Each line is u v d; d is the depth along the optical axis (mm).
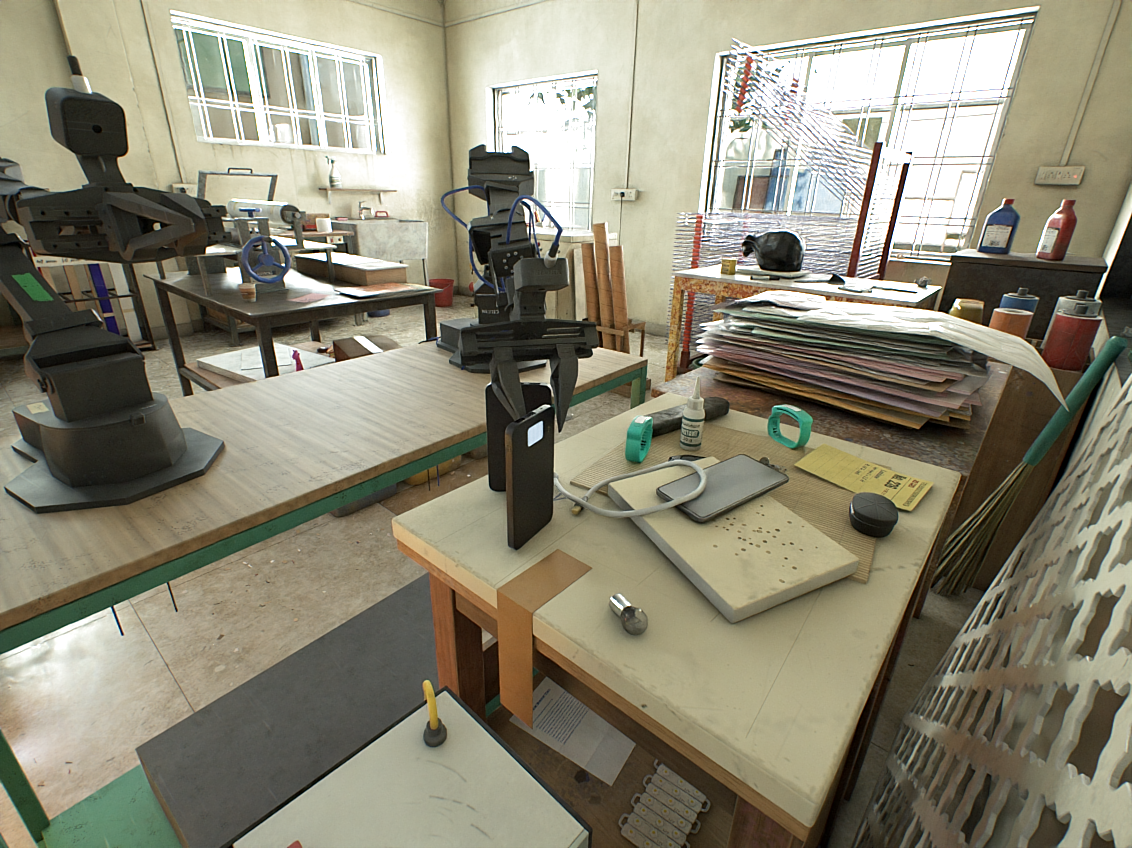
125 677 1376
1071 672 470
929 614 1655
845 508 672
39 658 1424
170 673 1390
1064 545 720
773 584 511
